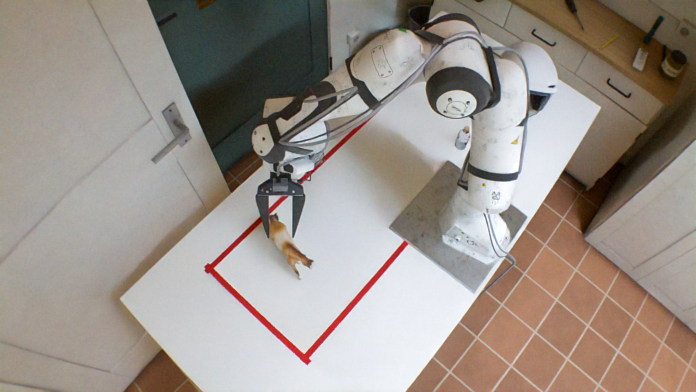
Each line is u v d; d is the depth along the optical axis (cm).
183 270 122.5
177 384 174.4
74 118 84.1
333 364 111.4
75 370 131.8
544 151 144.1
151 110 101.4
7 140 72.6
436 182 135.8
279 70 204.1
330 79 80.8
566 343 184.6
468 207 111.1
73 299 114.6
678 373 175.5
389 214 132.1
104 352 143.6
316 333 115.2
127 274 131.5
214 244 126.5
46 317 107.9
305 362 111.5
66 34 71.6
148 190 118.6
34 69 69.9
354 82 77.9
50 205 90.6
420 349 113.5
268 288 120.7
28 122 74.8
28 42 65.8
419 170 139.5
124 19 80.0
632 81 159.1
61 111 80.3
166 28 138.1
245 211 131.7
